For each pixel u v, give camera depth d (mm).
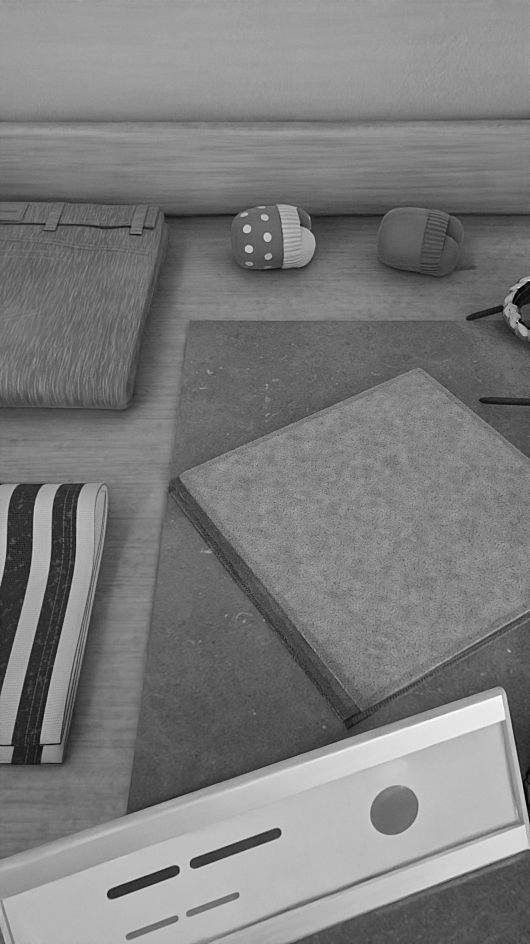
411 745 360
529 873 380
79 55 689
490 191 724
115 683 447
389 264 679
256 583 480
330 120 721
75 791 409
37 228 683
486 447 545
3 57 692
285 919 356
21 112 722
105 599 482
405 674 438
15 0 663
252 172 716
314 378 602
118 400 566
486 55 683
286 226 664
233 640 461
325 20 668
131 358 583
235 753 418
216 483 527
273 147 701
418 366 609
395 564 484
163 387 601
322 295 670
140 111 719
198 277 689
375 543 495
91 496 491
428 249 659
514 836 378
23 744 417
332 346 625
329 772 352
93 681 448
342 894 361
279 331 638
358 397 578
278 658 453
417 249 660
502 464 535
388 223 662
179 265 700
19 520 488
